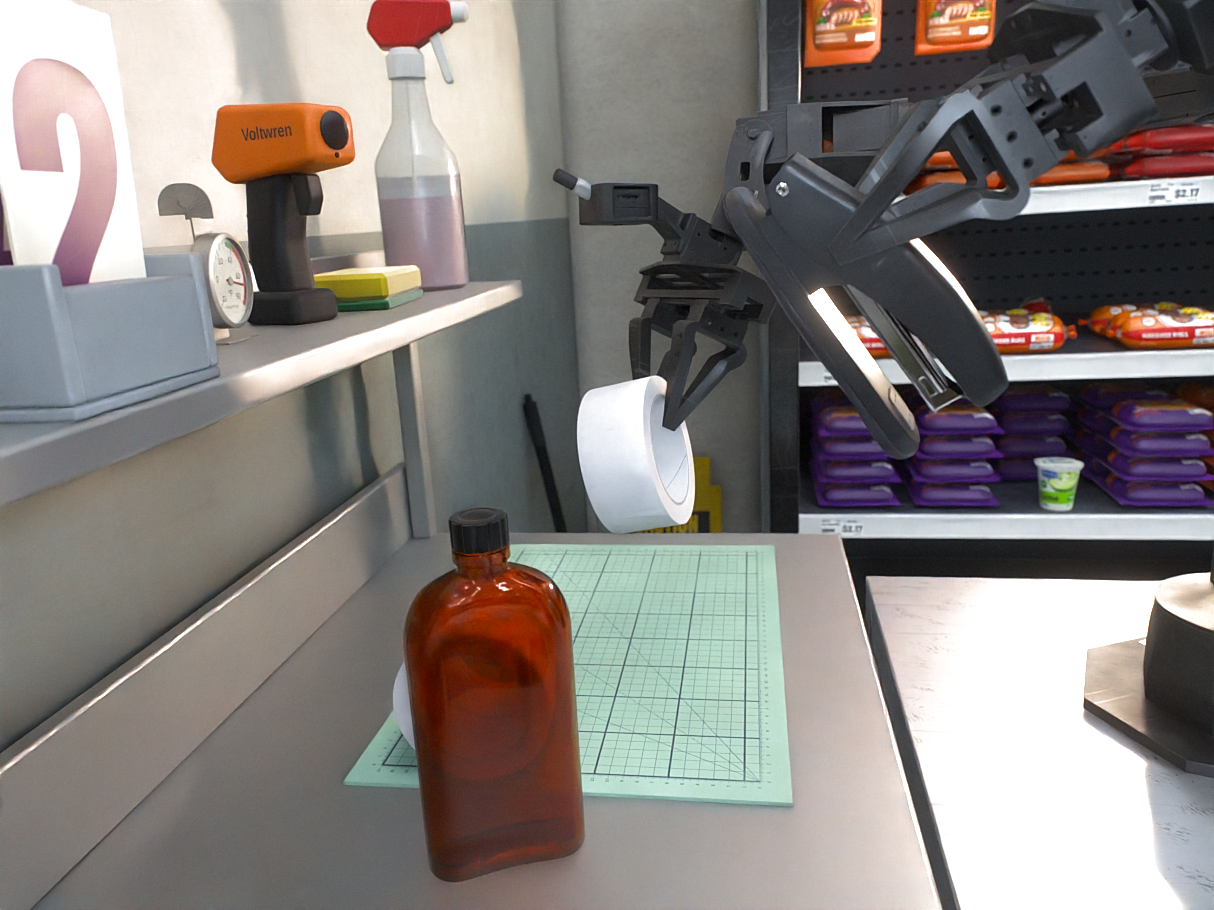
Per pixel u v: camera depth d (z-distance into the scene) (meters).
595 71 2.155
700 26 2.096
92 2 0.637
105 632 0.637
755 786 0.594
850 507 1.613
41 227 0.368
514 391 1.717
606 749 0.643
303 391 0.915
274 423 0.860
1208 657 0.631
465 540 0.487
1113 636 0.796
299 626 0.831
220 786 0.633
